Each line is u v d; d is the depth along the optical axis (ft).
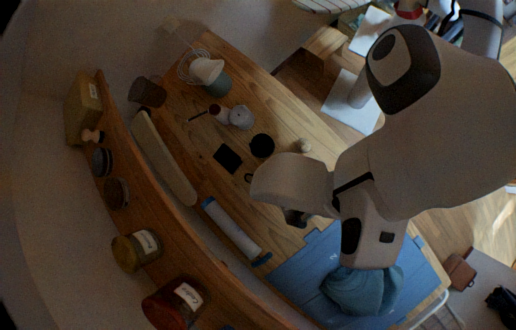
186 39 2.200
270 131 2.144
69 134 0.976
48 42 0.518
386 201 0.422
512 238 3.253
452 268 3.567
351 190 0.502
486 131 0.182
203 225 2.249
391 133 0.418
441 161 0.276
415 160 0.332
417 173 0.334
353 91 3.950
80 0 0.528
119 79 1.814
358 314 1.680
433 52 0.288
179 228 1.037
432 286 1.750
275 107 2.133
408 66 0.329
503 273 1.834
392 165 0.396
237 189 2.211
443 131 0.265
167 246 1.058
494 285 1.911
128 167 1.115
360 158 0.488
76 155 1.146
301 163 0.669
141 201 1.092
